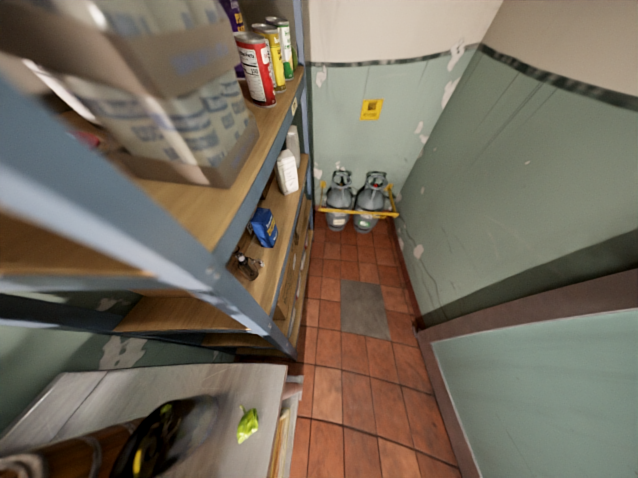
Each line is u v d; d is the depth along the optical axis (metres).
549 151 0.750
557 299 0.658
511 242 0.811
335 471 1.024
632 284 0.557
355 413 1.123
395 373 1.230
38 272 0.242
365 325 1.378
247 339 0.836
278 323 0.869
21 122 0.129
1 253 0.250
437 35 1.132
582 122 0.697
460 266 1.024
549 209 0.724
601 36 0.714
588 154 0.672
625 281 0.564
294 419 0.961
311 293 1.521
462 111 1.166
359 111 1.366
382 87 1.271
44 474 0.321
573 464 0.673
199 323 0.531
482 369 0.889
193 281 0.239
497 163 0.903
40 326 0.434
